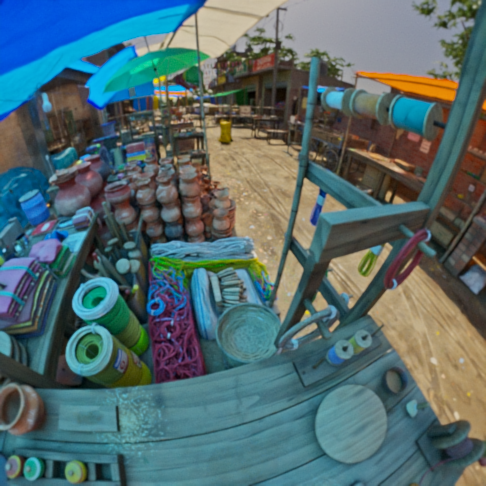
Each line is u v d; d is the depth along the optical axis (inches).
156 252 64.64
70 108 185.57
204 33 72.18
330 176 27.00
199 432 14.55
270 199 119.53
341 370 19.31
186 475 10.91
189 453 12.73
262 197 121.30
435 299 59.33
